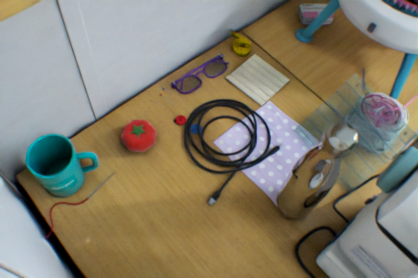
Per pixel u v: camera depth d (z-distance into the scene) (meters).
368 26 0.725
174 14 0.736
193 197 0.707
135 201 0.698
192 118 0.782
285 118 0.800
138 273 0.636
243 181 0.727
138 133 0.721
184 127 0.778
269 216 0.696
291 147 0.767
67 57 0.622
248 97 0.821
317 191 0.570
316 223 0.693
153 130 0.732
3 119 0.616
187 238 0.670
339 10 0.972
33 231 0.586
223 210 0.698
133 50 0.729
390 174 0.454
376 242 0.495
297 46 0.901
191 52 0.876
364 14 0.727
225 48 0.885
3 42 0.514
